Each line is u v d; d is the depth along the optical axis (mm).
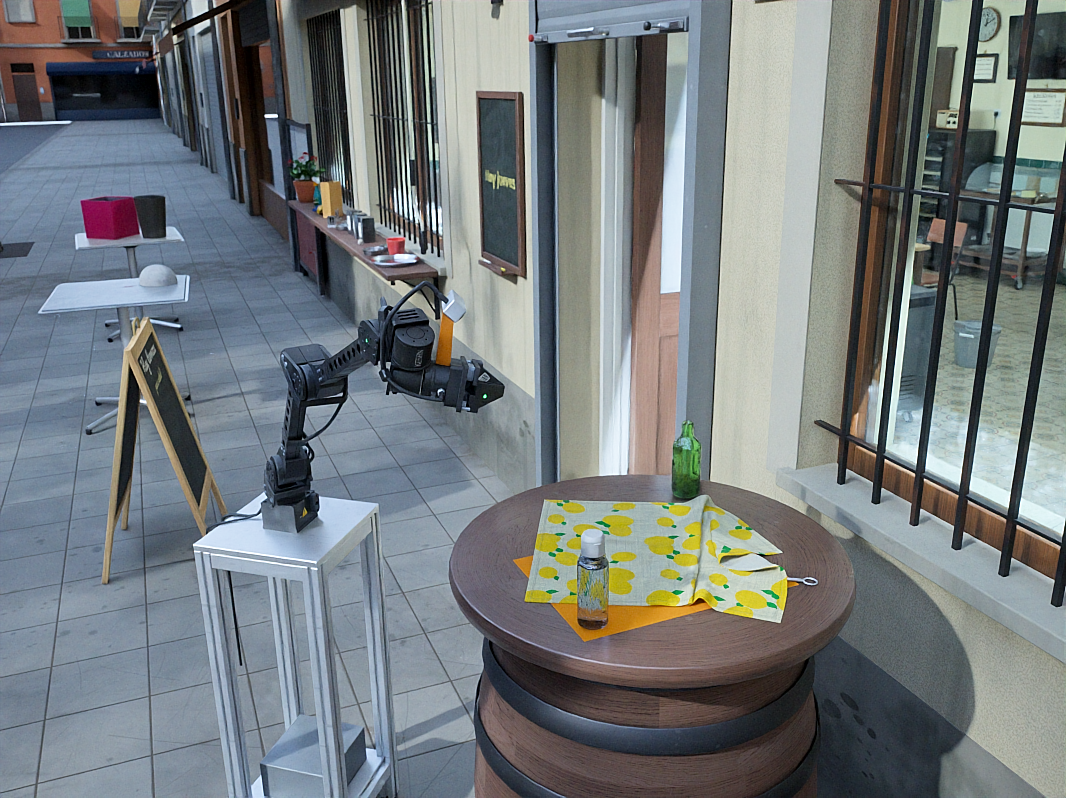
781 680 1645
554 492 2060
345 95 6898
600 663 1465
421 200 5678
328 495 4448
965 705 1945
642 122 3485
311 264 8659
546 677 1633
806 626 1549
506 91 3775
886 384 2085
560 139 3467
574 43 3383
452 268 4862
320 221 6707
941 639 1984
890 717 2162
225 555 2109
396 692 3019
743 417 2563
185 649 3266
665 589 1647
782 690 1648
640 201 3574
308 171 7606
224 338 7166
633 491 2058
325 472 4707
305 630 3366
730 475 2662
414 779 2645
